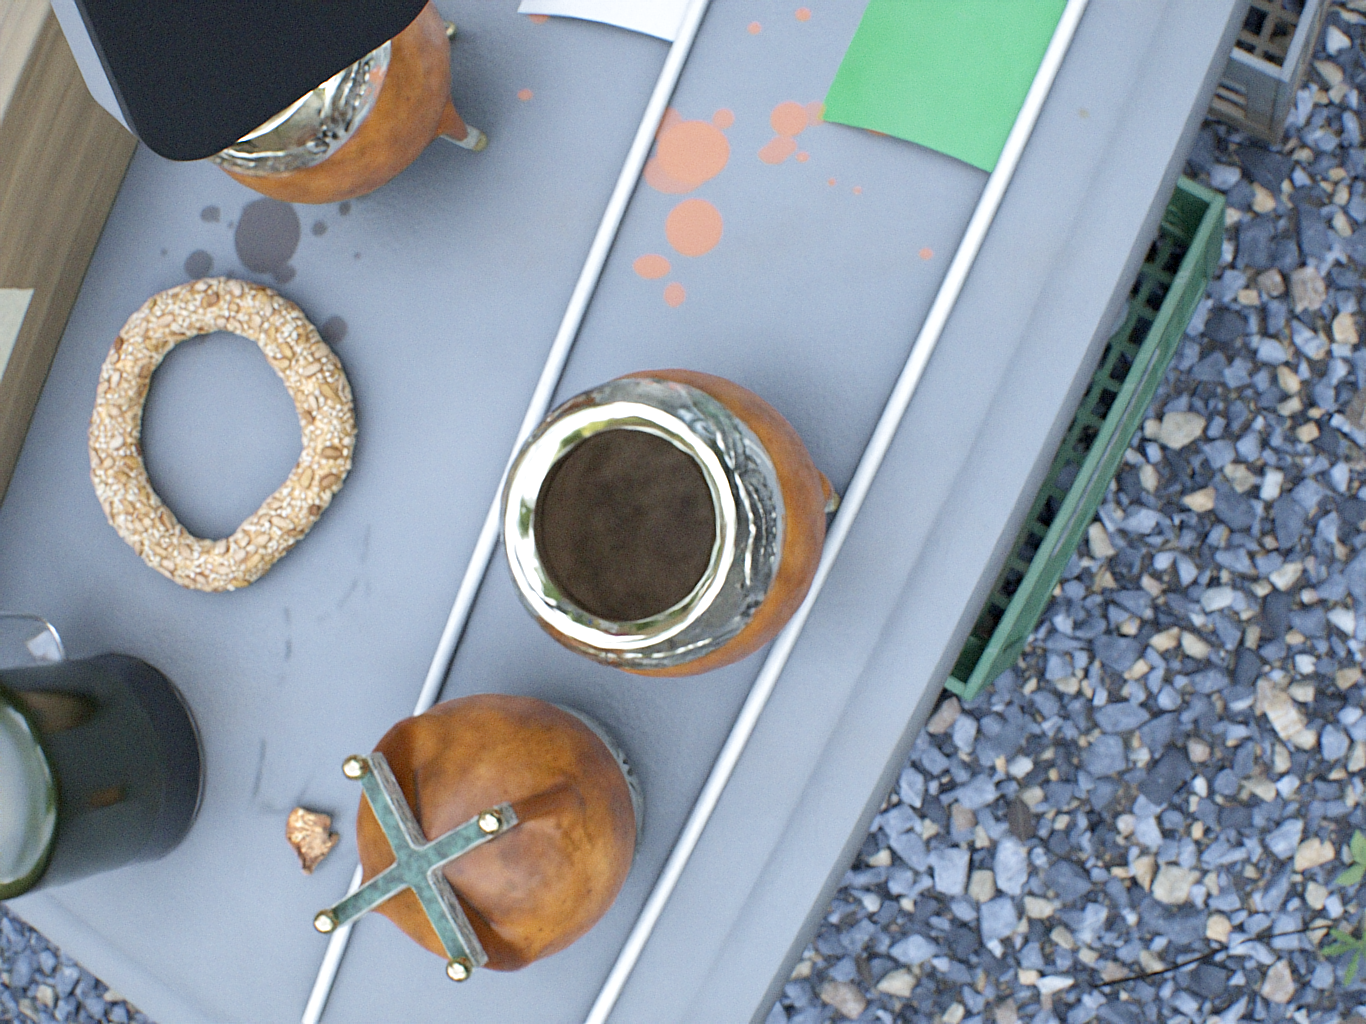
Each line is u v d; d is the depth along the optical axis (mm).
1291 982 1159
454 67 576
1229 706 1184
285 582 608
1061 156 501
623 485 514
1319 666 1155
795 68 531
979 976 1264
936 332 514
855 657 532
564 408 447
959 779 1259
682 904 557
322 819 604
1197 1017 1194
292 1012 616
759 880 547
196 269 619
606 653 444
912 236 520
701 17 539
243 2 85
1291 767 1166
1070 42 498
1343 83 1129
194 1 83
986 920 1249
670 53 541
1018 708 1245
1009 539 531
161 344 611
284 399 606
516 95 568
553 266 565
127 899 643
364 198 591
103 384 614
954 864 1258
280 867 615
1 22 549
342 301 596
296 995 615
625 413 437
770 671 537
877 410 527
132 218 630
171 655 629
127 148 623
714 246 544
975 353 514
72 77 572
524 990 580
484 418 577
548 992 576
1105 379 1194
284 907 615
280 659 611
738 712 547
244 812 620
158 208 625
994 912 1248
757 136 537
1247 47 1152
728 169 541
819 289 532
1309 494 1150
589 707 566
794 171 533
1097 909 1224
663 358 552
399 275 587
